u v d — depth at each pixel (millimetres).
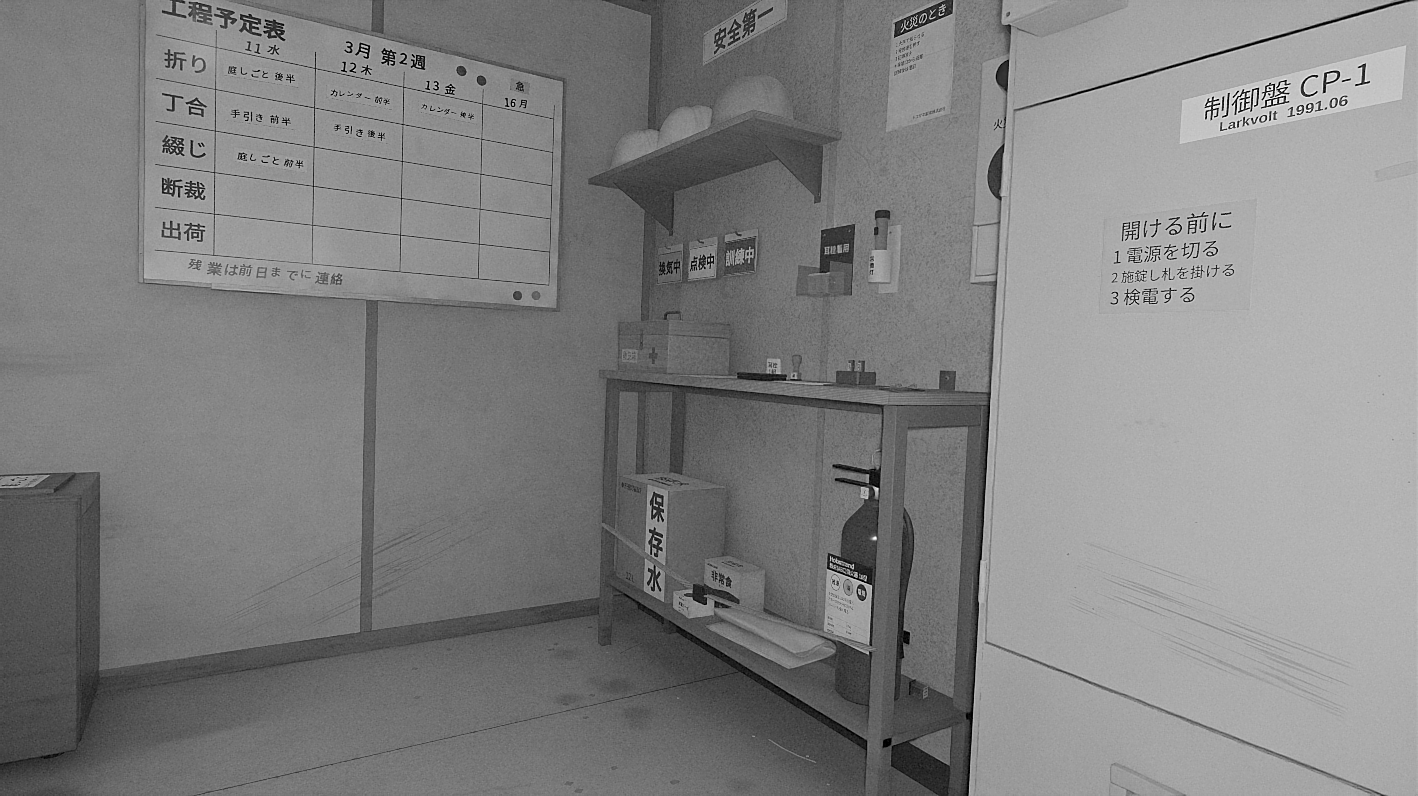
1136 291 941
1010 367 1088
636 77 2637
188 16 1940
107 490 1924
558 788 1597
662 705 1996
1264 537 825
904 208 1721
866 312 1817
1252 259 837
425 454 2333
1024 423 1069
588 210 2571
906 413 1388
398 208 2232
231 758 1662
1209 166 874
